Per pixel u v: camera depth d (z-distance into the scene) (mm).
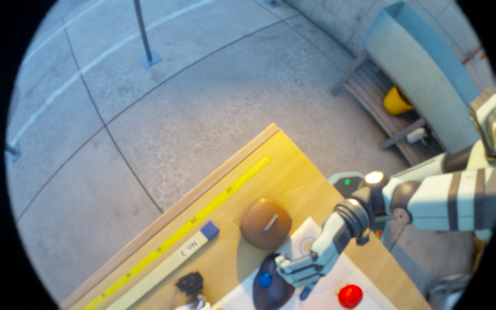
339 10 1616
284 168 507
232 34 1666
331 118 1556
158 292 368
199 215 441
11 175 921
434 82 870
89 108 1252
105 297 331
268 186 487
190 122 1356
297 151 527
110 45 1449
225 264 417
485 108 241
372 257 471
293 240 457
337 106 1604
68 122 1185
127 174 1179
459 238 1463
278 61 1644
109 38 1471
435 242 1395
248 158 500
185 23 1637
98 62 1379
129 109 1308
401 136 1329
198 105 1403
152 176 1207
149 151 1250
